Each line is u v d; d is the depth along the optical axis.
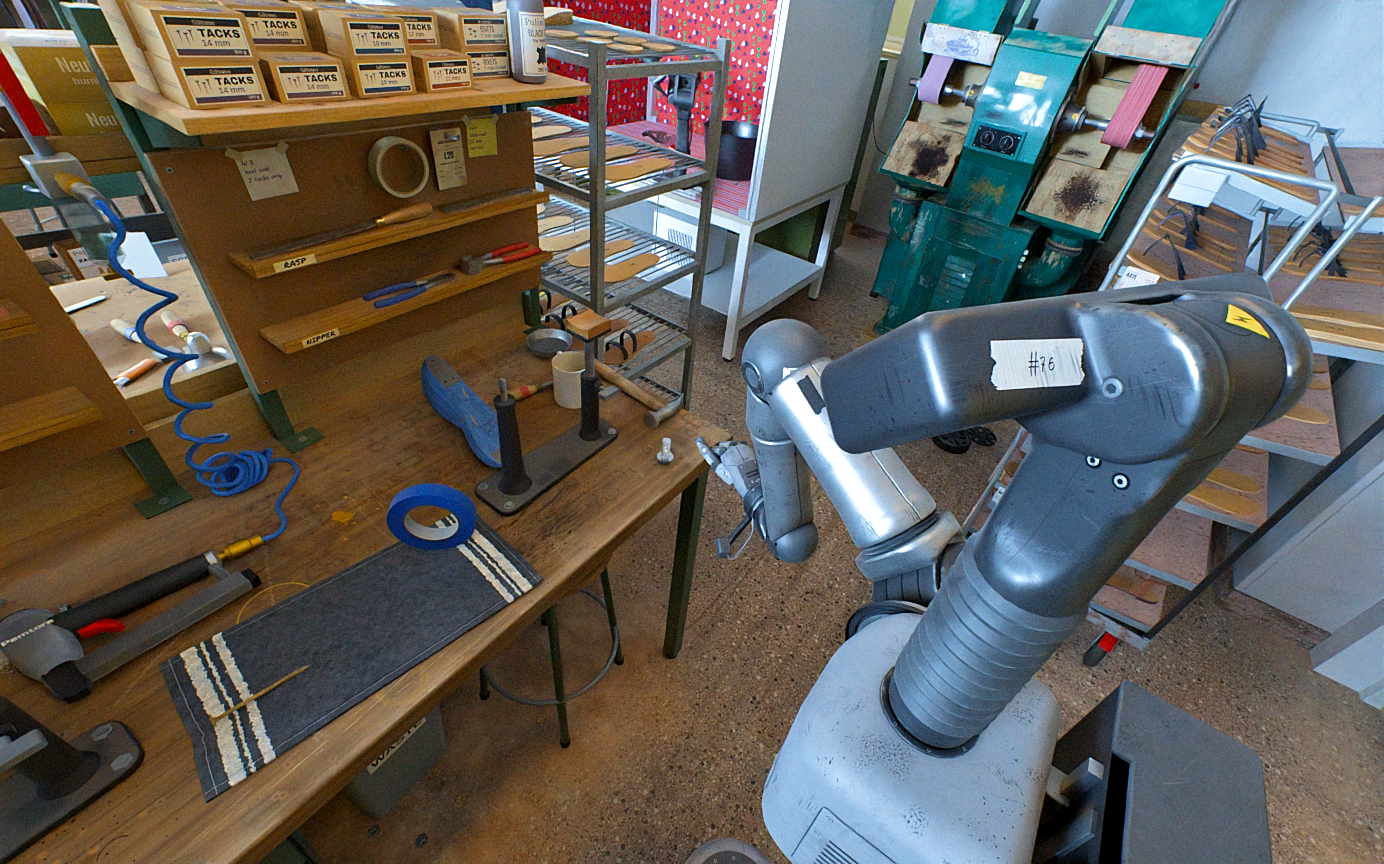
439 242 1.158
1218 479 1.626
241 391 1.032
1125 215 3.794
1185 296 0.243
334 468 1.052
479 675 1.659
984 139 2.637
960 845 0.346
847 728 0.395
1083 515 0.259
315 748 0.706
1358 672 1.951
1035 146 2.578
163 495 0.958
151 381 1.113
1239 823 0.371
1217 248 1.718
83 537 0.889
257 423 1.067
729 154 2.910
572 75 3.197
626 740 1.573
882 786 0.366
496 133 1.154
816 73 2.474
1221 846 0.359
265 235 0.910
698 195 2.773
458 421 1.123
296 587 0.865
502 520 1.009
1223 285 0.271
